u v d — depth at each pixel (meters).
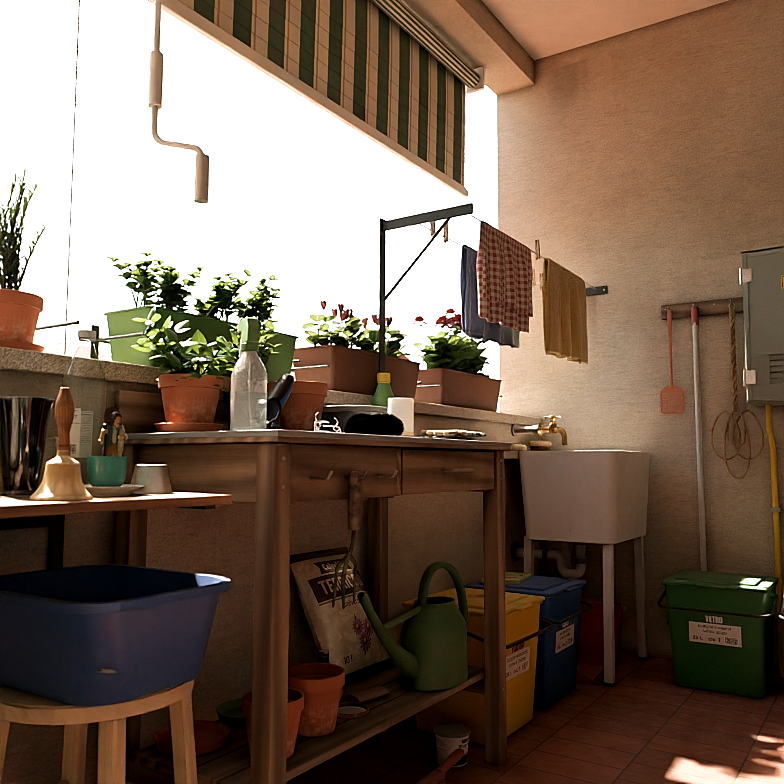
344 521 2.221
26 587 1.309
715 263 3.120
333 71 2.655
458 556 2.788
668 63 3.291
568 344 2.950
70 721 1.066
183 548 1.715
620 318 3.319
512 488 3.210
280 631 1.314
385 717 1.678
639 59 3.363
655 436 3.199
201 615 1.189
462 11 3.051
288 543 1.342
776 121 3.036
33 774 1.398
